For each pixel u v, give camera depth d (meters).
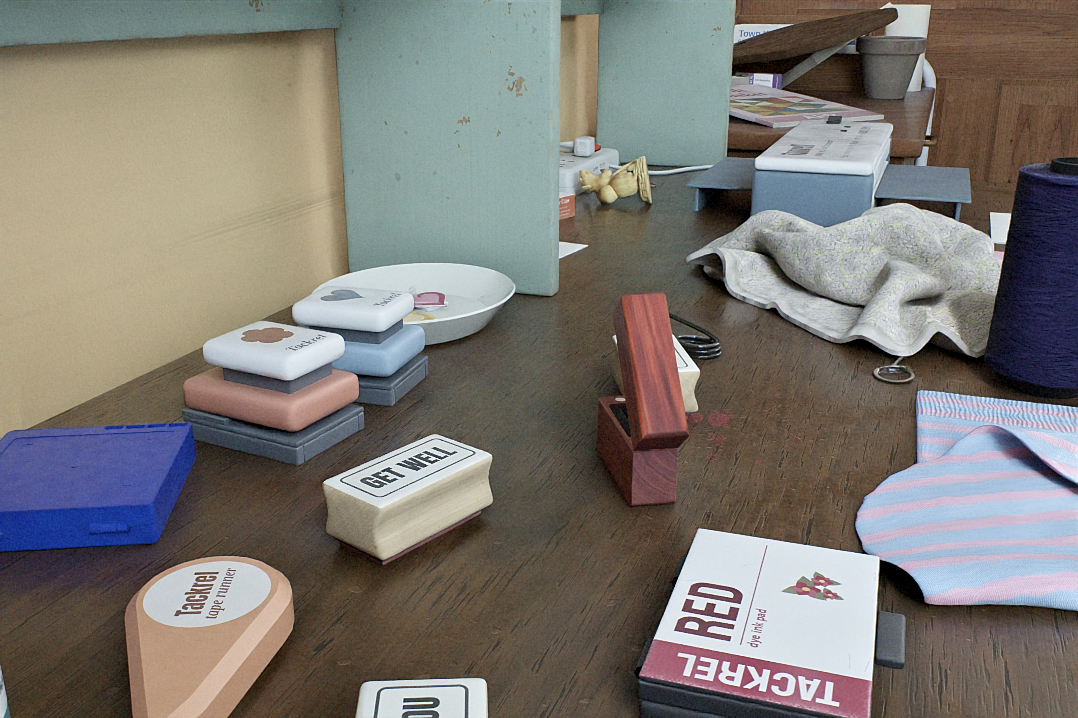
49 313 0.577
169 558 0.407
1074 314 0.538
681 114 1.310
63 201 0.577
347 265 0.870
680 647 0.321
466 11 0.712
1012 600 0.366
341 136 0.777
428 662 0.343
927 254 0.695
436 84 0.737
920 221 0.712
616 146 1.353
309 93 0.788
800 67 1.759
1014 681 0.333
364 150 0.774
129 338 0.638
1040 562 0.376
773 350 0.643
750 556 0.373
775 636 0.327
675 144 1.324
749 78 1.714
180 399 0.567
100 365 0.618
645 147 1.339
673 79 1.300
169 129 0.649
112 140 0.606
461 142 0.744
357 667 0.340
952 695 0.326
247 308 0.747
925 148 2.053
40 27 0.502
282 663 0.343
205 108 0.679
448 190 0.759
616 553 0.410
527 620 0.366
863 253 0.708
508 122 0.726
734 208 1.072
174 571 0.361
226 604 0.341
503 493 0.459
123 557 0.407
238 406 0.493
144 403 0.561
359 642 0.354
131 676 0.311
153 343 0.659
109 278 0.617
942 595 0.367
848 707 0.294
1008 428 0.478
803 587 0.354
